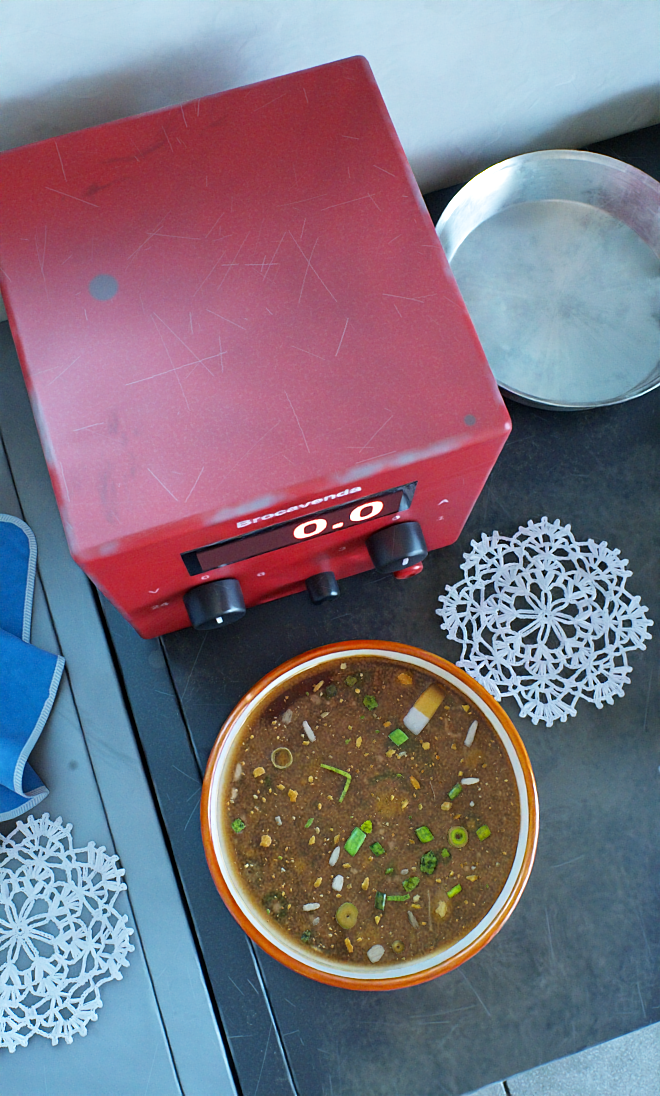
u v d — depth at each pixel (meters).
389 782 0.474
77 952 0.494
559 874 0.505
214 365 0.391
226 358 0.392
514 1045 0.484
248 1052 0.484
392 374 0.390
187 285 0.400
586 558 0.547
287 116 0.421
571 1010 0.489
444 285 0.400
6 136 0.458
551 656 0.531
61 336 0.394
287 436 0.384
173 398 0.388
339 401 0.387
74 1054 0.483
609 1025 0.487
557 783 0.516
